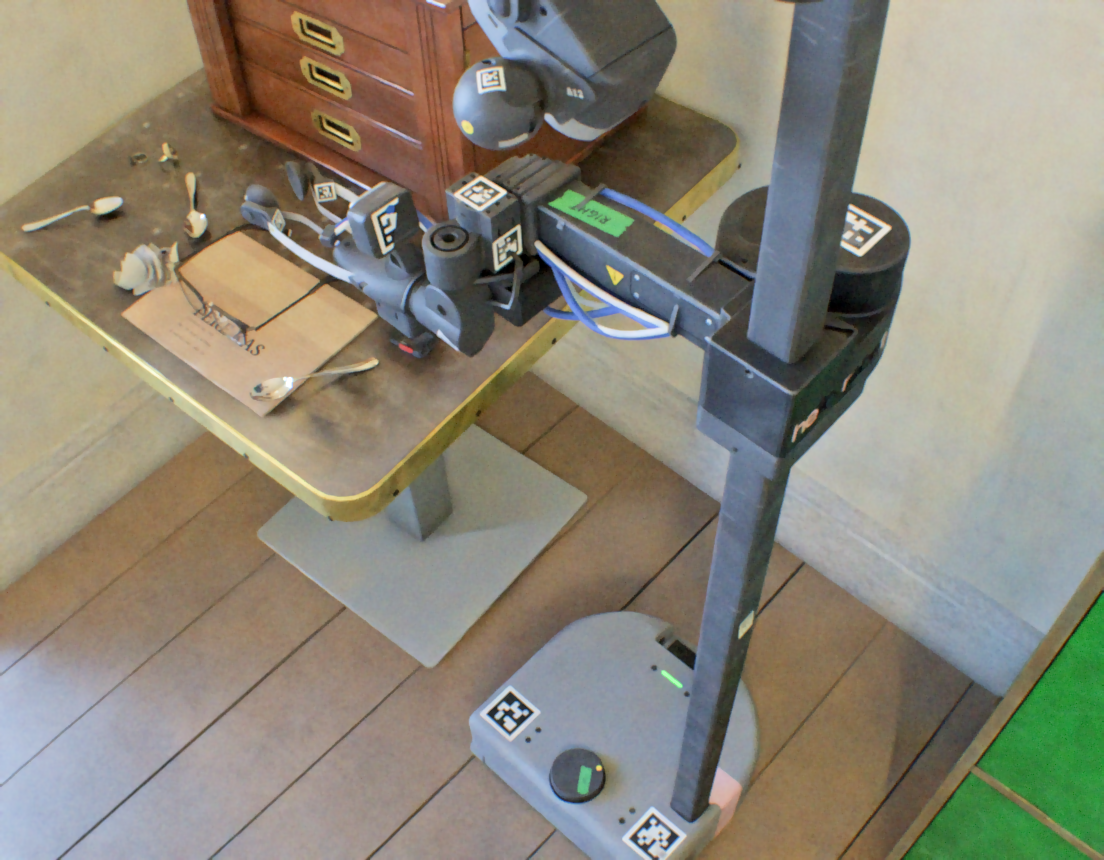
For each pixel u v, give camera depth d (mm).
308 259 1006
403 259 949
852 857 1556
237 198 1309
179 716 1704
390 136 1236
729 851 1568
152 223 1288
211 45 1313
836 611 1803
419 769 1652
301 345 1156
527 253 939
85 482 1871
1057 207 1123
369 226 911
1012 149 1120
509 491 1943
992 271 1241
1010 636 1598
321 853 1572
